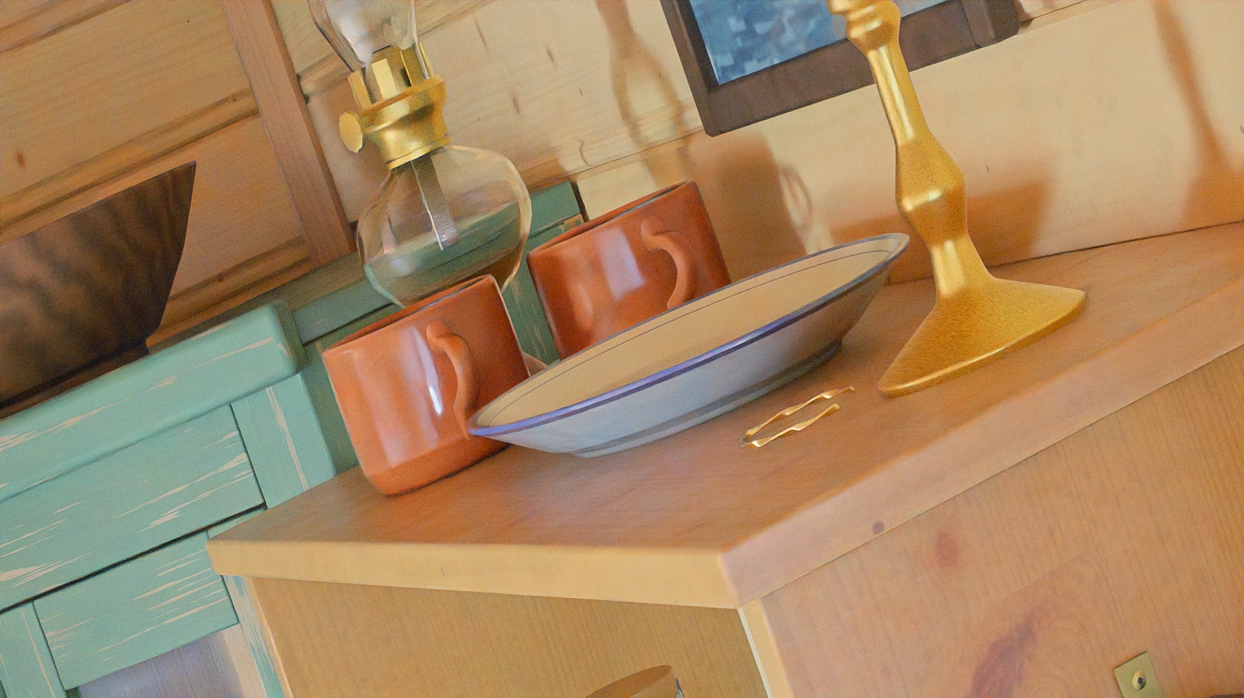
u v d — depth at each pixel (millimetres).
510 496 1565
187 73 2681
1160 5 1373
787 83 1713
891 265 1502
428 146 1880
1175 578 1223
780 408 1440
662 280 1782
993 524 1202
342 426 2077
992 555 1202
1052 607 1208
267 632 2015
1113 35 1418
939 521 1196
